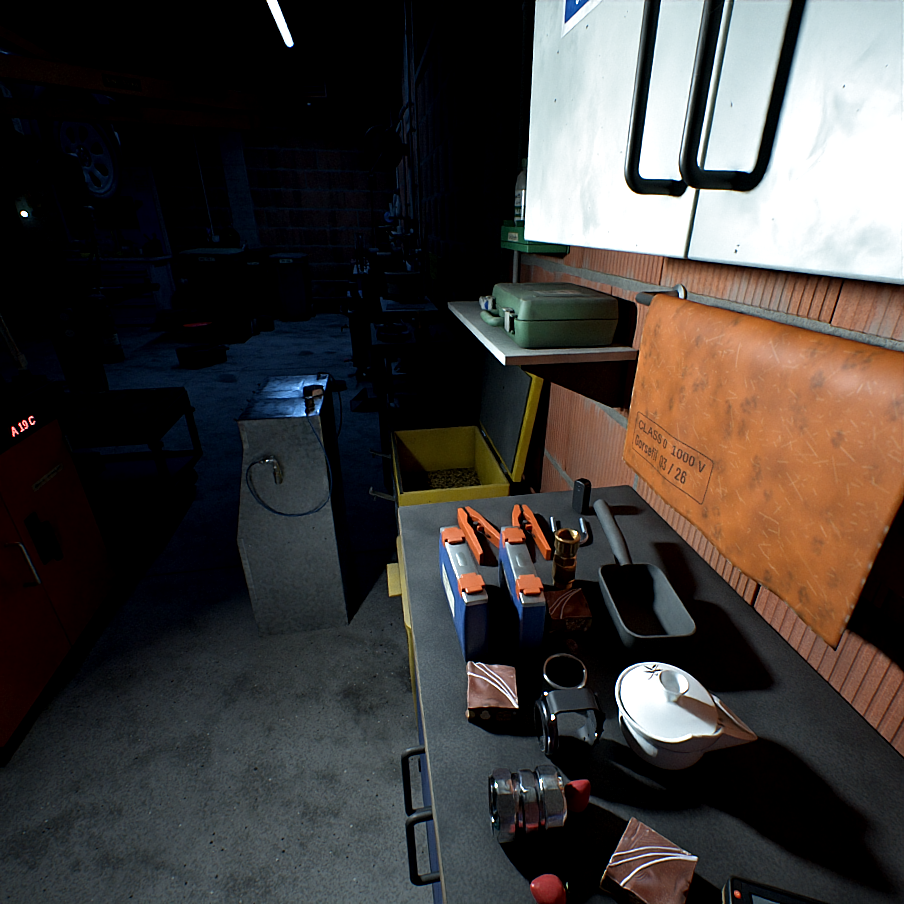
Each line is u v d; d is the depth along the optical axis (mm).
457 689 534
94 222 3118
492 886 376
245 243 7302
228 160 6839
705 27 274
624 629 551
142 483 2461
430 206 3487
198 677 1625
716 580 702
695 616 637
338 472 1926
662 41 374
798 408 450
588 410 1125
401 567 1231
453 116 2401
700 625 623
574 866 388
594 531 811
